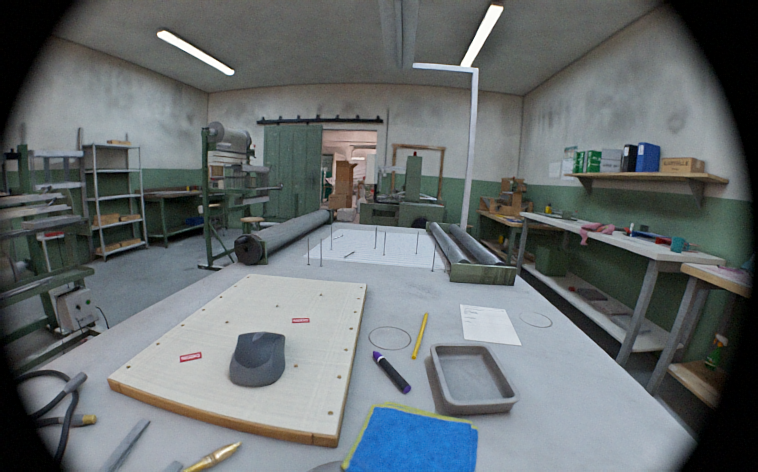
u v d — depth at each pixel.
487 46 2.855
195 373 0.289
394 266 0.841
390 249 1.050
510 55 2.971
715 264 1.055
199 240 4.383
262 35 2.845
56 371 0.233
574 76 2.759
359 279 0.714
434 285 0.697
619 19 1.677
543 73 3.278
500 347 0.421
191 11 2.129
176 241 4.212
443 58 3.375
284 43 3.099
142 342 0.352
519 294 0.651
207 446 0.213
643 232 1.611
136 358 0.290
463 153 4.722
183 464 0.187
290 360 0.341
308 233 1.266
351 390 0.320
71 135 2.379
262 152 5.117
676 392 1.120
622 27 1.768
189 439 0.215
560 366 0.361
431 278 0.749
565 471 0.193
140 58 2.945
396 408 0.284
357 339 0.420
